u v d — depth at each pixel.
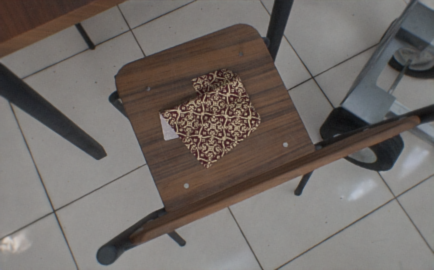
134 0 1.442
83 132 1.055
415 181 1.241
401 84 1.349
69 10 0.553
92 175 1.231
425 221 1.202
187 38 1.394
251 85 0.843
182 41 1.390
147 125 0.811
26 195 1.208
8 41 0.538
